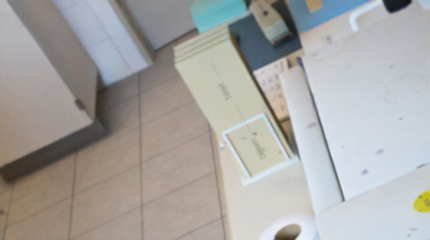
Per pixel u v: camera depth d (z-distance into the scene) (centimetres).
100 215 342.8
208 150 347.4
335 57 104.6
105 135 390.3
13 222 365.0
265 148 147.9
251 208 144.5
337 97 97.9
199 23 200.4
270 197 144.7
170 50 429.4
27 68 359.6
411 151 85.5
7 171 390.9
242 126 144.8
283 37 181.6
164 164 352.5
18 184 388.0
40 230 352.0
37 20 367.0
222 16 200.7
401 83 95.0
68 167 381.7
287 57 177.6
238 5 200.3
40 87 365.1
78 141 389.6
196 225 313.1
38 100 368.1
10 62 356.8
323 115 96.3
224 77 139.3
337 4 164.7
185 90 392.4
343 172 87.3
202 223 312.6
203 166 340.1
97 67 421.0
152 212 330.2
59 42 382.2
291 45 180.0
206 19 200.2
